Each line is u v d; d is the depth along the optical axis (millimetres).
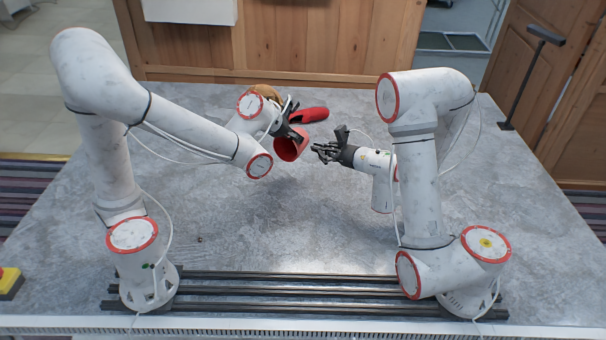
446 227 1313
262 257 1188
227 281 1118
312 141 1671
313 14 2048
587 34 2213
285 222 1303
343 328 1025
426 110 877
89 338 1563
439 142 1045
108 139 876
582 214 2553
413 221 917
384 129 1764
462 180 1507
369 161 1173
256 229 1274
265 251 1206
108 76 706
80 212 1304
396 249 1232
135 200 1002
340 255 1205
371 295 1080
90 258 1163
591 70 2206
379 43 2134
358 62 2206
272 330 1019
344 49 2161
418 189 901
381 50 2159
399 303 1085
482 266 925
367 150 1195
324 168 1532
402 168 919
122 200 979
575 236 1306
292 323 1031
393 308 1051
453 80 893
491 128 1804
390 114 904
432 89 877
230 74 2265
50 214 1293
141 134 1662
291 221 1307
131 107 729
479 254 927
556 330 1047
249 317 1037
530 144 2687
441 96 886
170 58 2222
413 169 900
